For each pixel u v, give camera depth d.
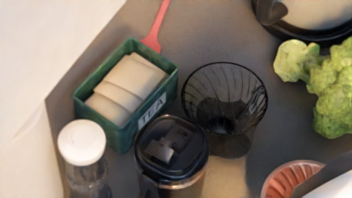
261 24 1.275
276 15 1.203
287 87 1.218
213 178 1.125
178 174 0.936
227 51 1.244
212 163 1.138
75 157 0.952
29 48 0.498
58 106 1.165
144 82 1.128
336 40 1.255
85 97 1.132
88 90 1.128
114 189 1.103
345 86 1.083
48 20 0.504
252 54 1.245
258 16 1.174
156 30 1.247
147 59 1.171
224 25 1.270
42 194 1.001
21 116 0.530
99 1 0.560
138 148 0.947
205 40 1.251
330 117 1.106
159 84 1.143
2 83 0.486
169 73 1.161
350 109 1.101
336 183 0.629
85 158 0.953
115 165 1.122
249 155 1.150
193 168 0.946
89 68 1.205
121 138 1.094
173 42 1.244
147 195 0.999
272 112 1.192
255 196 1.116
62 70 0.557
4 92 0.493
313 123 1.153
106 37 1.238
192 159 0.950
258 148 1.157
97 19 0.571
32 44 0.499
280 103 1.201
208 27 1.265
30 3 0.473
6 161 0.905
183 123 0.972
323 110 1.098
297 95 1.212
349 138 1.179
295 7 1.212
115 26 1.251
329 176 0.685
